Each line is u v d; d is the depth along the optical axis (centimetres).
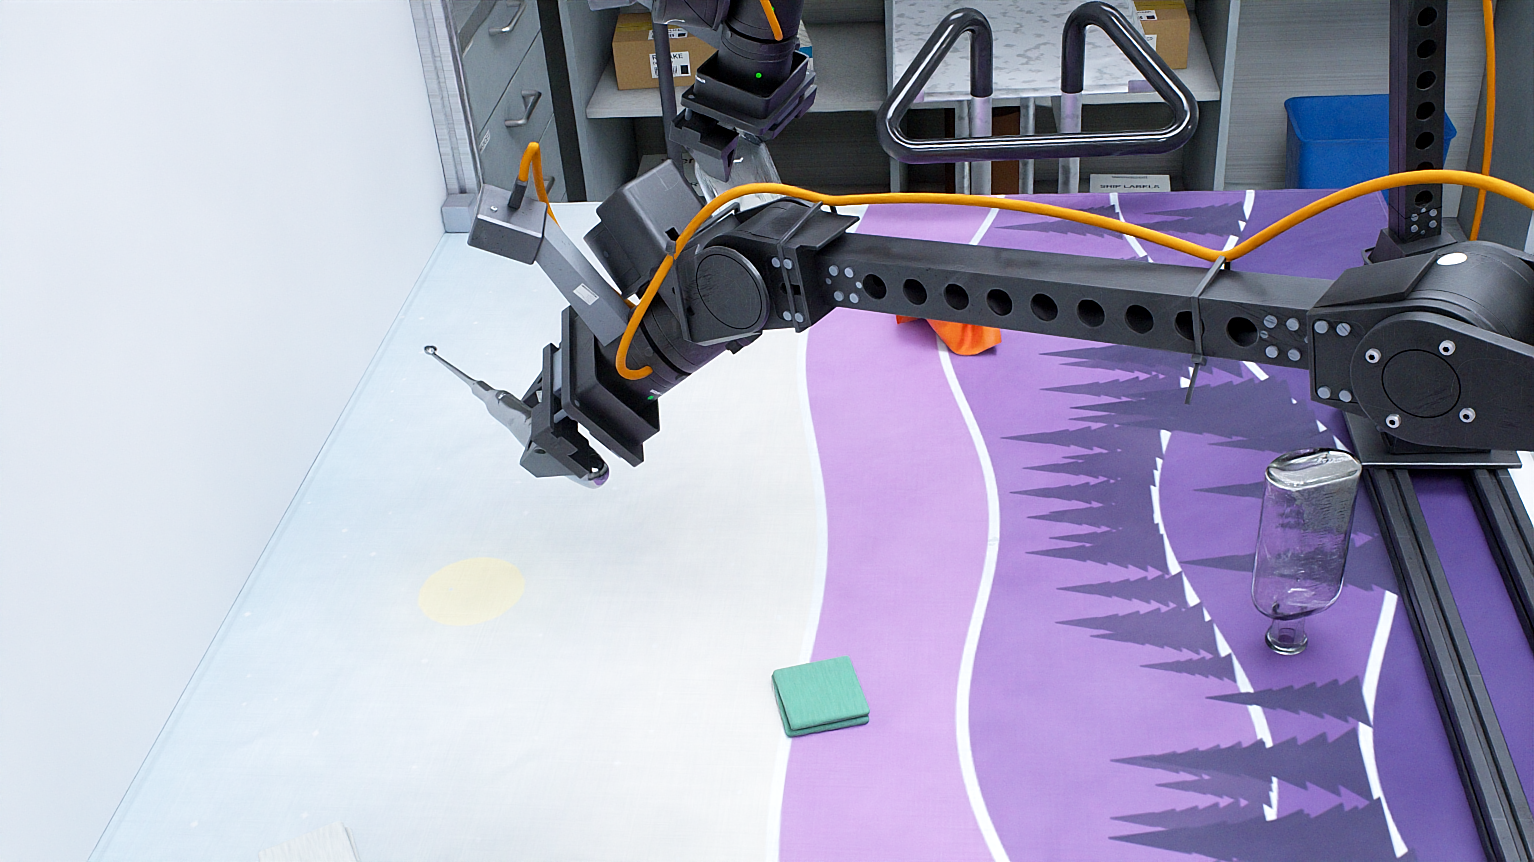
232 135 149.0
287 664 141.9
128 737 130.8
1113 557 145.5
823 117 363.7
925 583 144.5
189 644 140.9
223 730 135.6
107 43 127.6
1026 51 223.3
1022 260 87.2
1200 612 138.7
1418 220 138.8
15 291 115.4
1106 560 145.3
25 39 116.6
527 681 137.8
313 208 167.1
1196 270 81.9
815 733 130.3
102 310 126.9
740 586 146.1
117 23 129.1
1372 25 339.8
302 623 146.3
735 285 95.0
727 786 126.3
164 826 127.2
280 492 159.3
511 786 128.0
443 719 134.8
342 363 174.8
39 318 118.4
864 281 92.5
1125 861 117.5
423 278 198.4
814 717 129.8
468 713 135.2
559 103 369.5
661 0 119.1
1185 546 146.1
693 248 96.8
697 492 158.2
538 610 145.4
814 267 93.9
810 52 319.8
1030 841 119.7
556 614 144.7
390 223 189.0
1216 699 130.2
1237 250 80.4
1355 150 318.9
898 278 90.6
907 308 91.3
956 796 123.8
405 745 132.6
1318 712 128.2
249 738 134.6
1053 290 84.4
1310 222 193.6
